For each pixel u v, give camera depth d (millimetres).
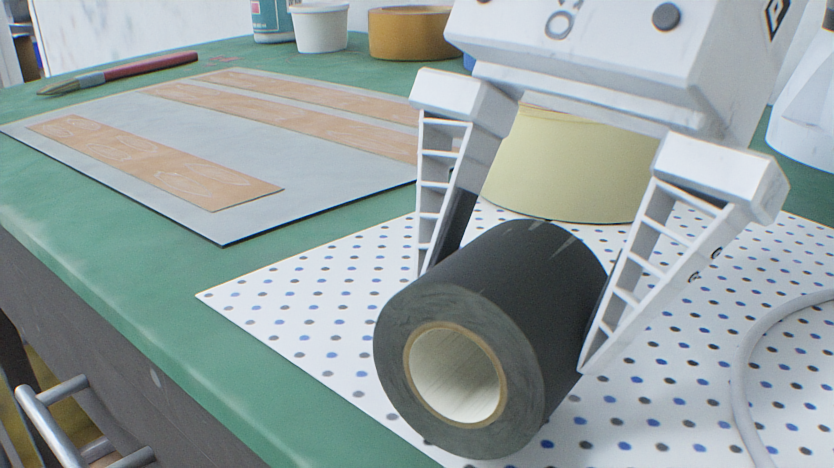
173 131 463
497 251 164
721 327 231
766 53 139
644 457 180
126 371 312
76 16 1532
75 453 359
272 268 276
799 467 174
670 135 140
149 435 350
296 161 387
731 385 198
